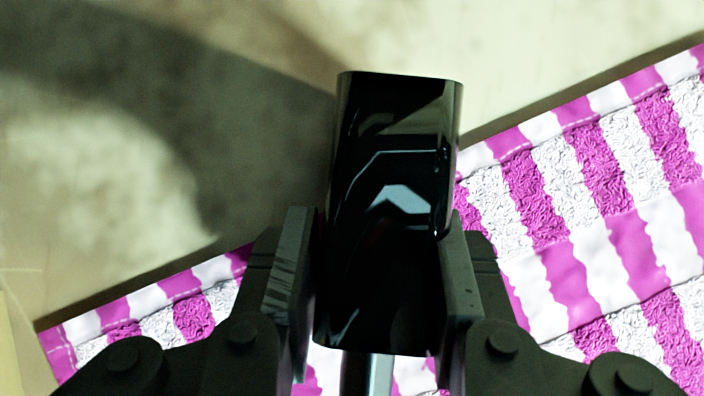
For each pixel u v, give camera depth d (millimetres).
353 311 102
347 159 103
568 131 164
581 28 168
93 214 169
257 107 169
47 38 169
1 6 169
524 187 164
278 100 169
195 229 169
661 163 164
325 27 169
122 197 169
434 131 102
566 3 168
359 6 168
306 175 168
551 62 168
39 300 169
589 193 164
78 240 169
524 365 75
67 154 169
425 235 102
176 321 165
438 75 168
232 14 169
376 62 168
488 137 168
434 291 103
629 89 164
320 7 169
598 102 164
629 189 164
